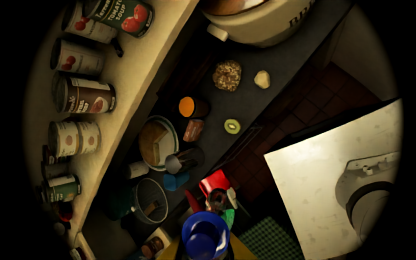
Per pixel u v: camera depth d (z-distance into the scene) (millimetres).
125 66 358
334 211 440
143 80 330
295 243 728
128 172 763
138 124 837
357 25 585
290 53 508
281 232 760
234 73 569
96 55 384
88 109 333
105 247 831
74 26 300
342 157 430
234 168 1540
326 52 817
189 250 100
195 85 677
